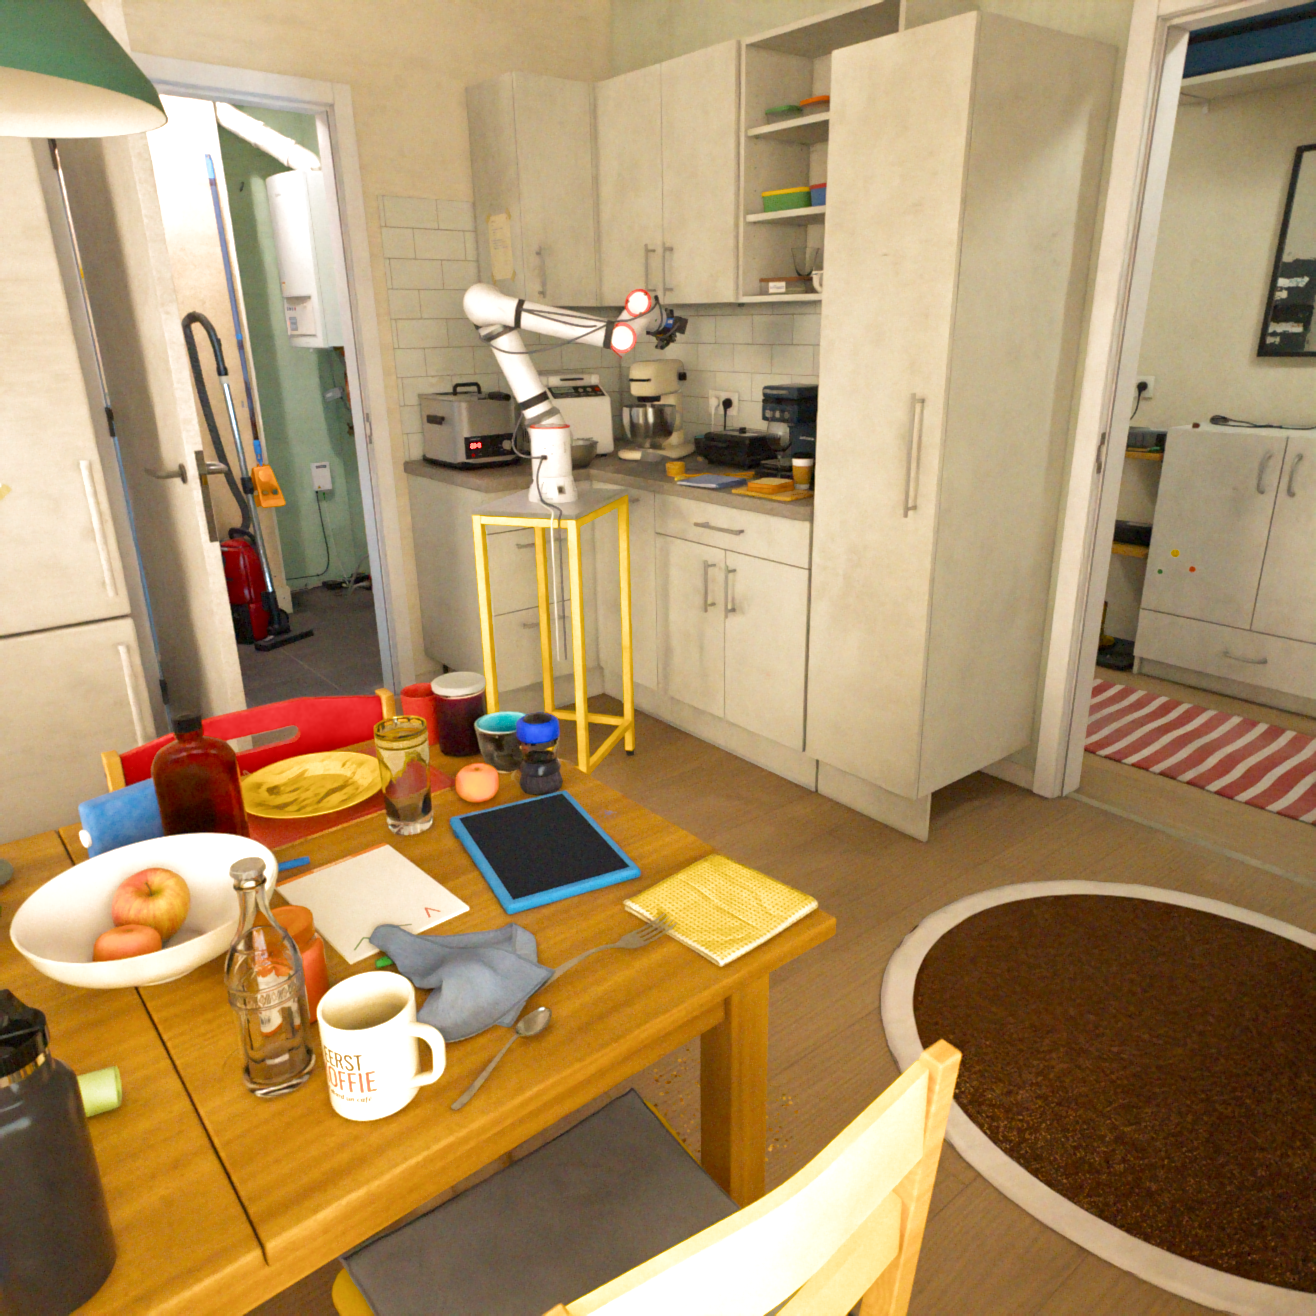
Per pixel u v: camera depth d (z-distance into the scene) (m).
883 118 2.309
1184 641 3.831
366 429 3.585
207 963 1.081
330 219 3.410
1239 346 3.809
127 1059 0.945
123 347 2.704
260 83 3.082
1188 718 3.572
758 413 3.622
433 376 3.671
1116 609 4.399
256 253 4.932
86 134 0.953
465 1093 0.890
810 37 2.858
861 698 2.748
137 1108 0.887
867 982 2.197
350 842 1.322
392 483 3.655
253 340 5.016
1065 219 2.471
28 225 2.277
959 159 2.185
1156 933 2.357
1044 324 2.526
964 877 2.598
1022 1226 1.620
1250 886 2.551
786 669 2.958
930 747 2.673
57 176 2.854
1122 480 4.256
